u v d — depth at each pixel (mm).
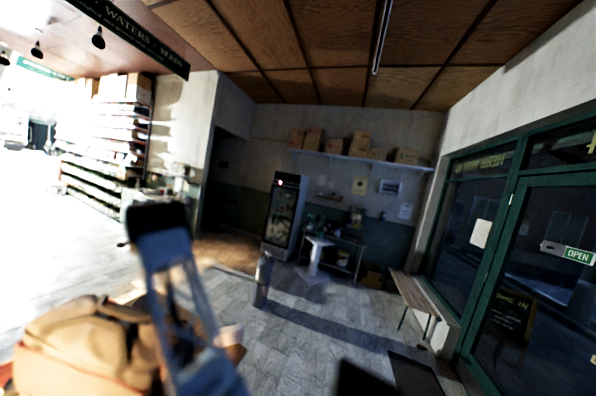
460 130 2180
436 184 2613
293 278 2719
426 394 1313
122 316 443
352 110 3240
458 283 3583
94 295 544
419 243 2714
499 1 1139
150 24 2010
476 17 1272
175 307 300
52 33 2489
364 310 2243
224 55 2395
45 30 2441
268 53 2201
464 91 2126
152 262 286
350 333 1825
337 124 3373
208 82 2932
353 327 1918
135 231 295
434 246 2640
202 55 2476
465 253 6031
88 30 2294
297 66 2362
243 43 2093
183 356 262
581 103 947
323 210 3519
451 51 1615
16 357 384
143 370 372
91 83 3877
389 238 3093
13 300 1387
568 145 1208
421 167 2639
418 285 2355
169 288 311
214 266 2604
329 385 1281
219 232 3996
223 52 2332
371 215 3197
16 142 4778
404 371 1479
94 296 526
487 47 1488
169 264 321
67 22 2197
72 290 1623
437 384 1403
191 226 3157
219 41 2126
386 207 3101
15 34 2676
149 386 372
